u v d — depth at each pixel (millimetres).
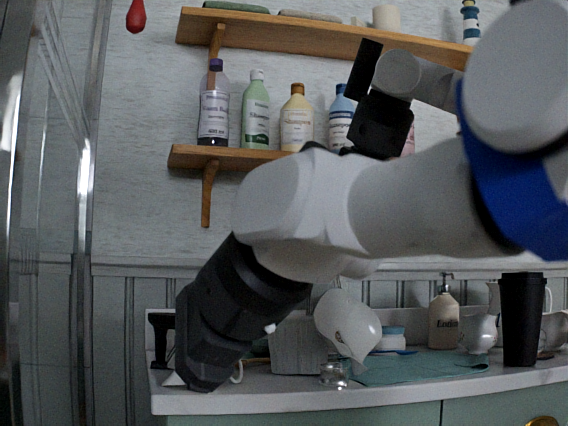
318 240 384
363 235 368
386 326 1273
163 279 1243
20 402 461
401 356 1152
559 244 267
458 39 1522
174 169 1286
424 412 880
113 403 1185
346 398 827
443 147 312
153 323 963
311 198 382
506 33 247
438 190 300
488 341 1137
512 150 236
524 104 226
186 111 1305
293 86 1255
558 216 246
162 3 1313
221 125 1200
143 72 1287
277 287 478
